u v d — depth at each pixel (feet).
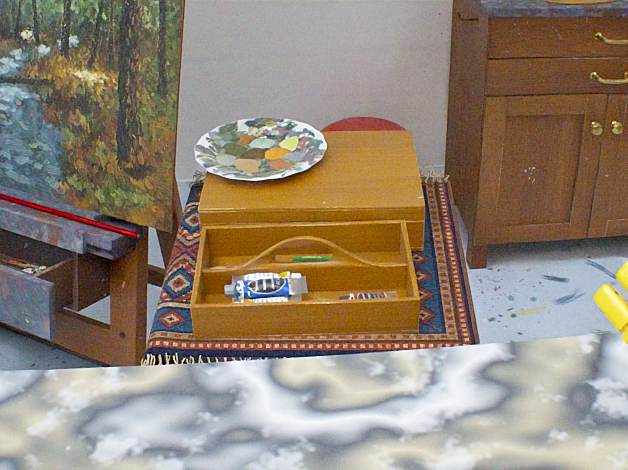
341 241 4.938
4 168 5.998
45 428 2.868
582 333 7.326
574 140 7.432
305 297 4.649
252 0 7.931
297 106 8.555
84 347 6.320
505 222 7.835
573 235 7.945
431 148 8.927
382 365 3.124
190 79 8.305
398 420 2.894
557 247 8.409
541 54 6.942
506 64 6.970
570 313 7.558
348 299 4.313
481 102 7.254
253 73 8.328
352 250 4.973
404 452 2.772
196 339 4.393
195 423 2.895
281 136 5.527
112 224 5.711
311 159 5.178
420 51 8.341
